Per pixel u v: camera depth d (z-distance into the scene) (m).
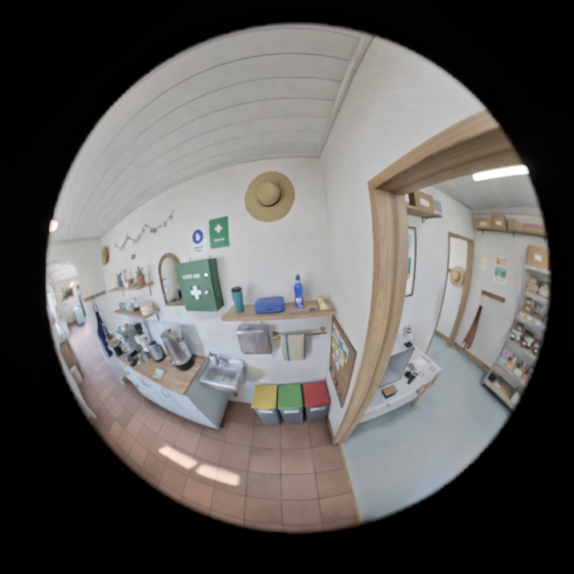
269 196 0.823
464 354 1.182
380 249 0.396
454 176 0.139
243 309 0.965
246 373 1.260
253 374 1.265
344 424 0.647
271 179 0.887
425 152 0.130
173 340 0.865
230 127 0.461
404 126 0.143
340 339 0.832
